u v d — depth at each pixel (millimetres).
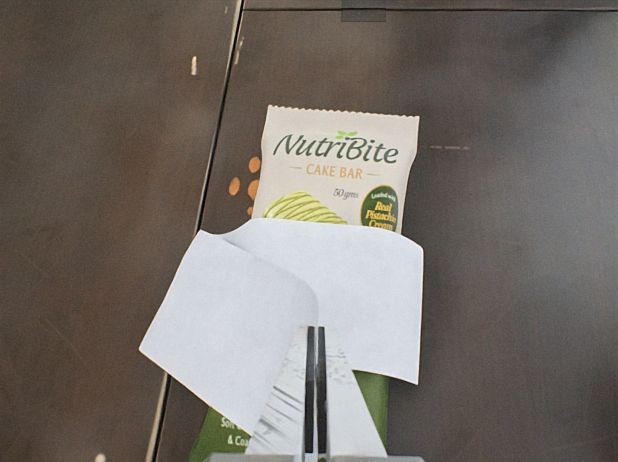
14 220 246
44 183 254
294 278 170
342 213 204
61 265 232
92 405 203
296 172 214
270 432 82
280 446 78
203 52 287
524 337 202
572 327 202
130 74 284
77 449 196
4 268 234
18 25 310
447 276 216
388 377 183
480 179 236
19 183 256
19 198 251
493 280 214
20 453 196
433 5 290
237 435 171
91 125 269
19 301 226
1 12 317
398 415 192
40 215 246
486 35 277
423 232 226
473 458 184
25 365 212
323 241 198
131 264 230
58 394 206
